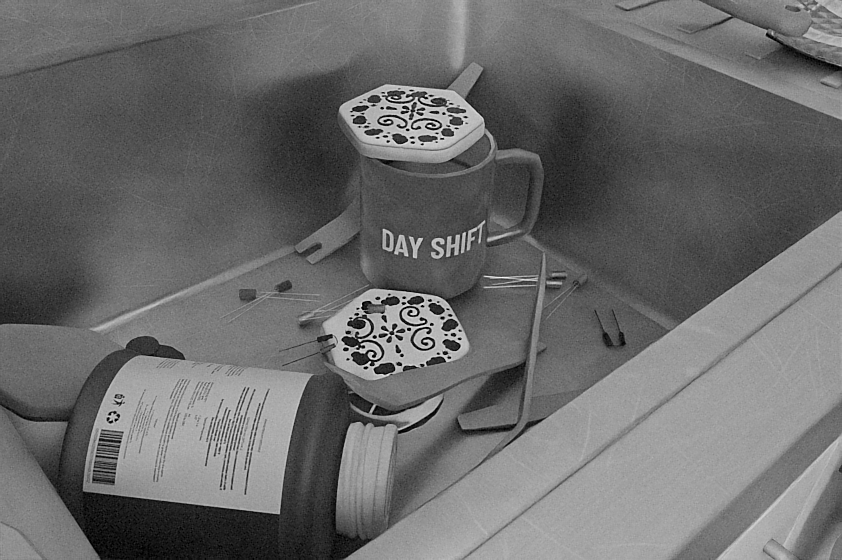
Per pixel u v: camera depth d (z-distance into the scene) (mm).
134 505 321
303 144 535
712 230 473
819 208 421
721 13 506
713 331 271
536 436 233
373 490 335
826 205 418
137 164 463
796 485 461
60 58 417
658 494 221
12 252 437
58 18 463
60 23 457
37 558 179
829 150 409
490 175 486
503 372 477
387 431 350
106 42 435
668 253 501
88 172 446
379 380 401
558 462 226
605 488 222
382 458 338
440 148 467
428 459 425
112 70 431
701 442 236
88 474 321
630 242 520
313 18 499
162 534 325
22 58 415
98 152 445
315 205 564
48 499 210
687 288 499
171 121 466
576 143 527
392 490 377
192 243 511
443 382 420
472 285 527
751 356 266
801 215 431
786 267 301
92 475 321
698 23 491
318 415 328
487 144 504
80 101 427
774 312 281
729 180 455
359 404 452
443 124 487
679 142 471
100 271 477
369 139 470
